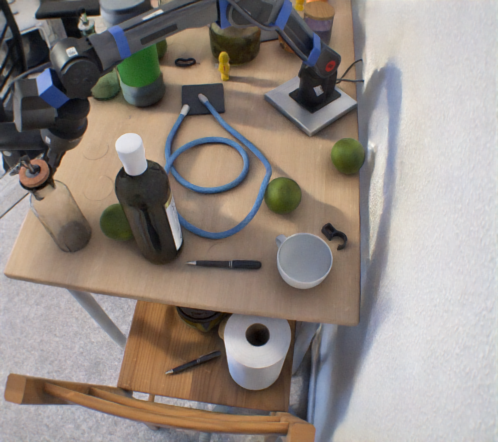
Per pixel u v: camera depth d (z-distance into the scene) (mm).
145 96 982
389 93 793
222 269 798
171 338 1023
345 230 844
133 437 1294
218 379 973
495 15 362
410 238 589
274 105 1011
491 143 368
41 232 833
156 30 622
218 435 1306
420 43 610
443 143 494
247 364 768
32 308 1515
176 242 763
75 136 698
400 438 501
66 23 1415
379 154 839
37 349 1434
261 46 1140
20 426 1288
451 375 393
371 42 1014
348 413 818
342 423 857
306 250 794
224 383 968
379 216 788
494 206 353
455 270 423
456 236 431
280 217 858
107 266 797
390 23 817
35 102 595
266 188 828
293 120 984
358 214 864
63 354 1430
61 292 1552
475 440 317
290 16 747
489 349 328
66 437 1281
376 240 791
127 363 987
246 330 802
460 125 445
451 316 417
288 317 758
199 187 878
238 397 952
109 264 799
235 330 802
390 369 596
